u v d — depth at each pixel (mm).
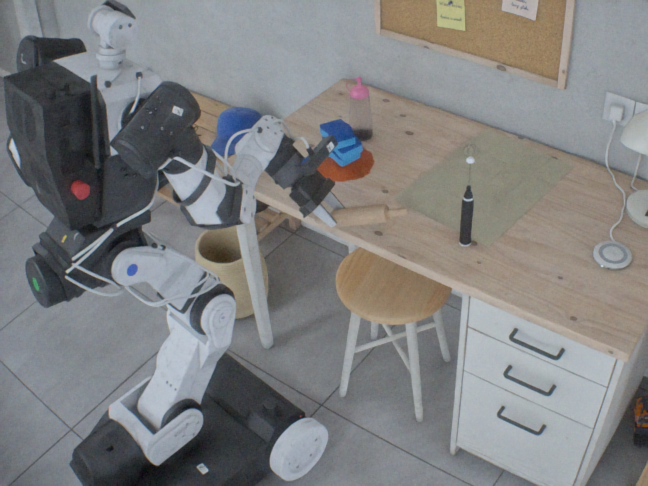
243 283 2456
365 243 1797
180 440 1853
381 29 2231
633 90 1882
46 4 3259
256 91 2737
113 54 1353
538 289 1663
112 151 1306
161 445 1795
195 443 1960
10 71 3981
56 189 1283
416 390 2177
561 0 1853
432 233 1817
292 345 2487
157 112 1233
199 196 1367
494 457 2025
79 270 1429
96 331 2501
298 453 2018
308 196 1700
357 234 1813
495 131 2172
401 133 2162
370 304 2019
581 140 2057
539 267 1720
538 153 2083
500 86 2119
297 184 1707
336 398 2312
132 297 2646
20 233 2919
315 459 2087
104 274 1496
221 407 2068
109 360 2398
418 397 2191
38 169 1311
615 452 2125
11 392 2244
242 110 2641
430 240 1796
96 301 2621
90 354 2413
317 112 2254
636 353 1740
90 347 2439
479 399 1913
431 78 2245
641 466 2076
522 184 1970
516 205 1900
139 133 1208
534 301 1634
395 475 2083
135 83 1324
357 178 1989
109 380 2327
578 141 2064
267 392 2093
